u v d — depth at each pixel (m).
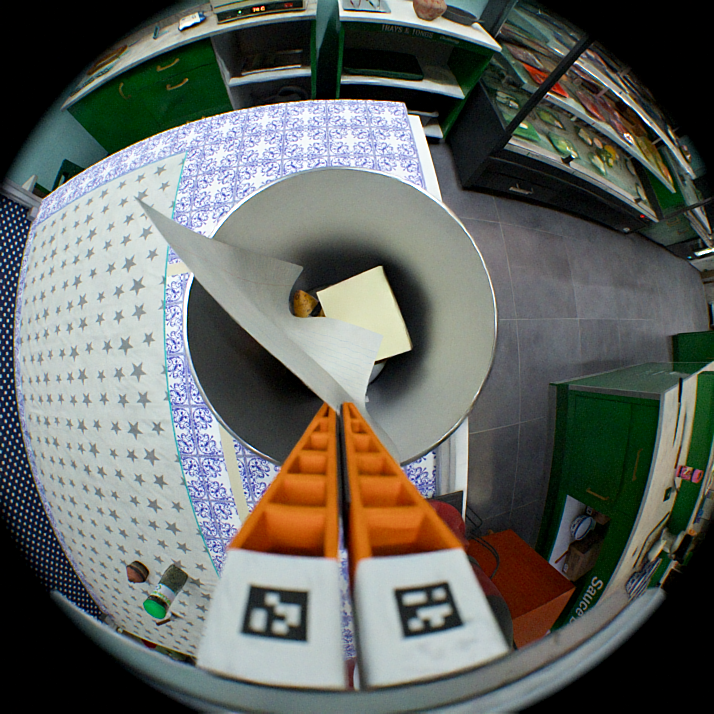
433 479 0.484
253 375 0.282
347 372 0.335
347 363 0.340
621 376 1.131
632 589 0.499
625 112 0.667
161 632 0.385
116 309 0.423
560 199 1.262
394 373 0.403
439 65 0.903
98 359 0.415
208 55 0.519
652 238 1.606
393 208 0.222
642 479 0.632
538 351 1.391
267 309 0.271
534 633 0.562
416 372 0.324
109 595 0.369
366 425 0.088
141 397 0.428
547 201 1.346
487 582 0.229
